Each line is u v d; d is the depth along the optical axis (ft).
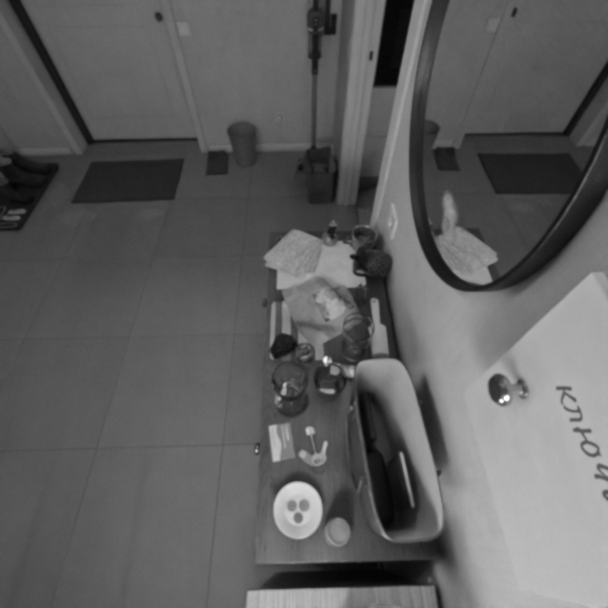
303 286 3.817
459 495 2.230
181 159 9.806
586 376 0.944
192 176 9.433
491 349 1.814
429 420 2.731
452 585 2.371
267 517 2.644
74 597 4.512
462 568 2.212
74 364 6.345
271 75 8.466
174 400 5.969
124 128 10.033
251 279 7.444
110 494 5.173
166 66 8.764
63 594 4.529
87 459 5.443
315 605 2.483
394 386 2.723
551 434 1.082
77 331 6.734
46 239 8.117
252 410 5.872
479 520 1.980
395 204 3.564
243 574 4.645
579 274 1.232
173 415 5.825
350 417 2.641
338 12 7.491
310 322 3.589
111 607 4.457
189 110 9.666
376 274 3.692
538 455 1.144
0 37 7.691
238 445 5.560
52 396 6.010
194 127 10.064
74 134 9.677
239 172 9.530
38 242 8.063
